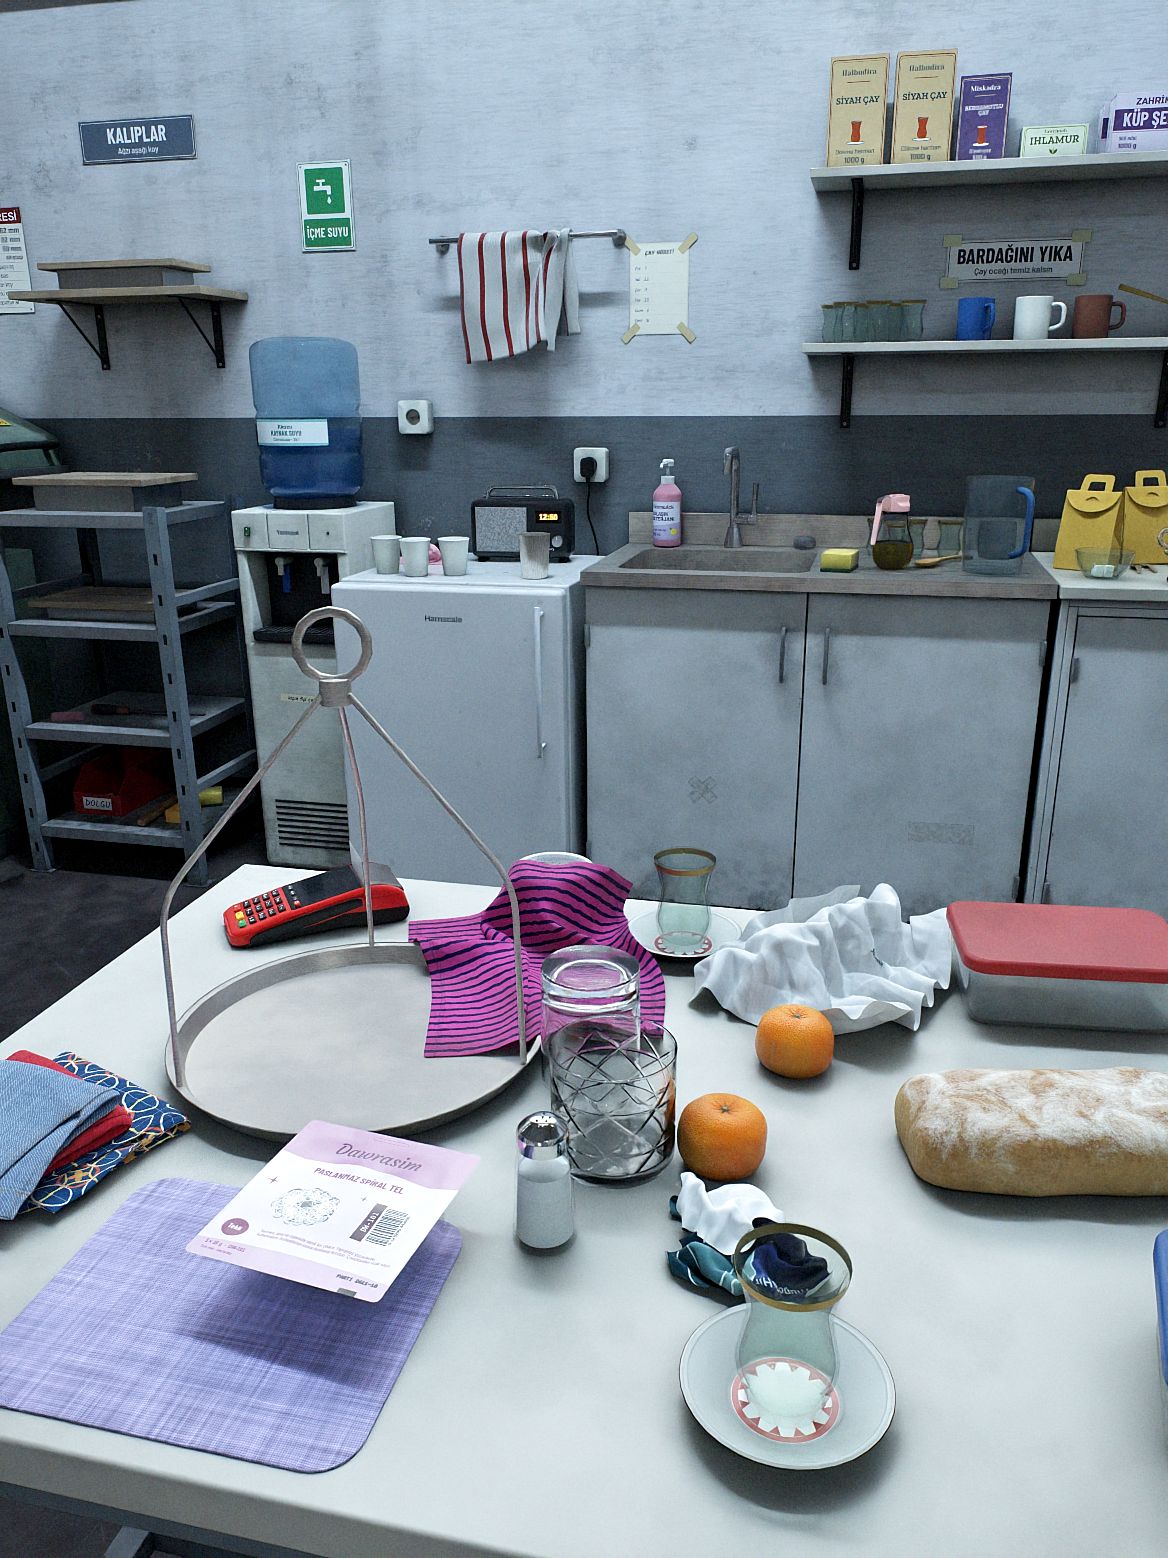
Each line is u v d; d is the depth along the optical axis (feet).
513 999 3.335
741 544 9.842
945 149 8.474
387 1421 2.032
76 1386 2.103
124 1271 2.379
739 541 9.825
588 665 8.866
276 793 10.523
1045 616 7.992
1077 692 8.035
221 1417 2.036
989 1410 2.045
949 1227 2.494
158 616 9.693
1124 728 8.035
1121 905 8.413
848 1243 2.449
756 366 9.579
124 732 10.160
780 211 9.188
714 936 3.792
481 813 9.128
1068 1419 2.026
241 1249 2.236
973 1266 2.382
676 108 9.138
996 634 8.103
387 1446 1.984
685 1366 2.067
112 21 9.941
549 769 8.879
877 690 8.413
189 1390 2.092
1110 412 9.078
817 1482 1.912
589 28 9.109
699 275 9.469
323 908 3.829
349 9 9.474
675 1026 3.296
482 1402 2.069
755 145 9.088
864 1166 2.693
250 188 10.098
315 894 3.903
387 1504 1.880
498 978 3.451
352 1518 1.861
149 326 10.694
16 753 10.456
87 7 9.954
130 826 10.594
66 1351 2.180
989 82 8.319
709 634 8.575
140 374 10.857
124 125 10.176
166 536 9.554
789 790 8.796
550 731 8.782
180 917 4.013
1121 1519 1.845
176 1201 2.585
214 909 4.074
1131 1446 1.973
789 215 9.182
